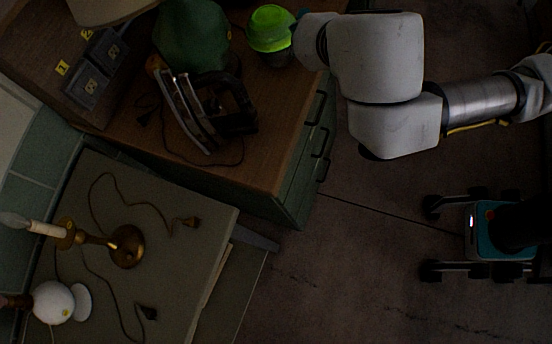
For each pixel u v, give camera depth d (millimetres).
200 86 450
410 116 228
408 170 1398
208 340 1088
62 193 816
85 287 651
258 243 1018
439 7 1752
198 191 1297
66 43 515
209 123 511
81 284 656
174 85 435
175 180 1239
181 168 827
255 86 648
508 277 843
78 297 623
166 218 686
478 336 1033
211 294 1159
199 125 512
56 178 780
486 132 1371
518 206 724
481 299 1094
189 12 469
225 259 1187
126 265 640
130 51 710
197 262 631
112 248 610
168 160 651
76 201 771
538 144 1270
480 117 259
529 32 1534
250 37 554
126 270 657
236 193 879
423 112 229
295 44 327
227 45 555
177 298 608
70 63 545
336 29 214
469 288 1128
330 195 1437
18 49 408
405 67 198
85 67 553
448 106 237
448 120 243
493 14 1648
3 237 611
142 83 739
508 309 1036
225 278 1174
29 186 684
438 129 242
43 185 737
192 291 608
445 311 1119
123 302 628
